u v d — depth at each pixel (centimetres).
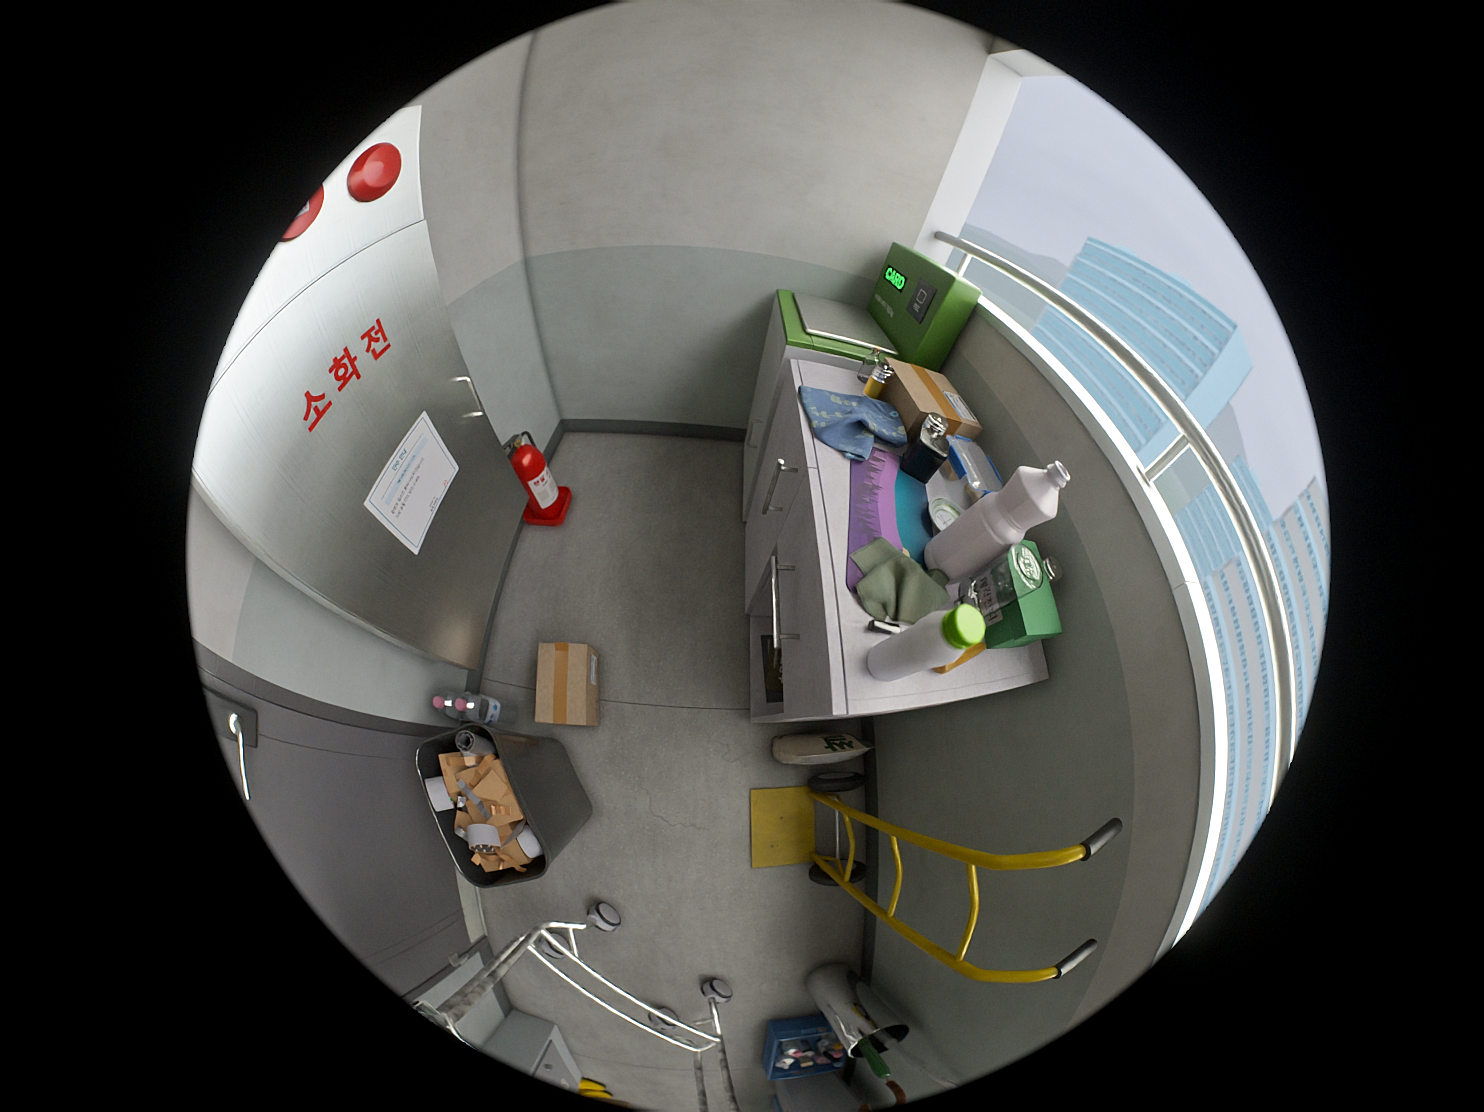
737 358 132.5
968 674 42.0
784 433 77.3
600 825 81.7
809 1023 36.6
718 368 136.8
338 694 29.9
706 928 67.0
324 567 23.7
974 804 53.2
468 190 31.0
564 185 55.1
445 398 51.7
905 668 33.3
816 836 91.6
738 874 80.9
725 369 137.4
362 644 41.2
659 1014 28.5
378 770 35.5
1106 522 35.9
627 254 86.4
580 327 110.7
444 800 39.3
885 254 87.4
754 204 73.6
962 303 60.6
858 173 60.0
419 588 51.3
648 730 102.5
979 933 30.9
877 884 75.8
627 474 154.1
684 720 106.6
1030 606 39.2
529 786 55.1
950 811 59.7
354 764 28.0
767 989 51.7
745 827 90.7
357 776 27.3
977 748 58.4
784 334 79.9
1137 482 28.7
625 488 149.9
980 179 49.4
